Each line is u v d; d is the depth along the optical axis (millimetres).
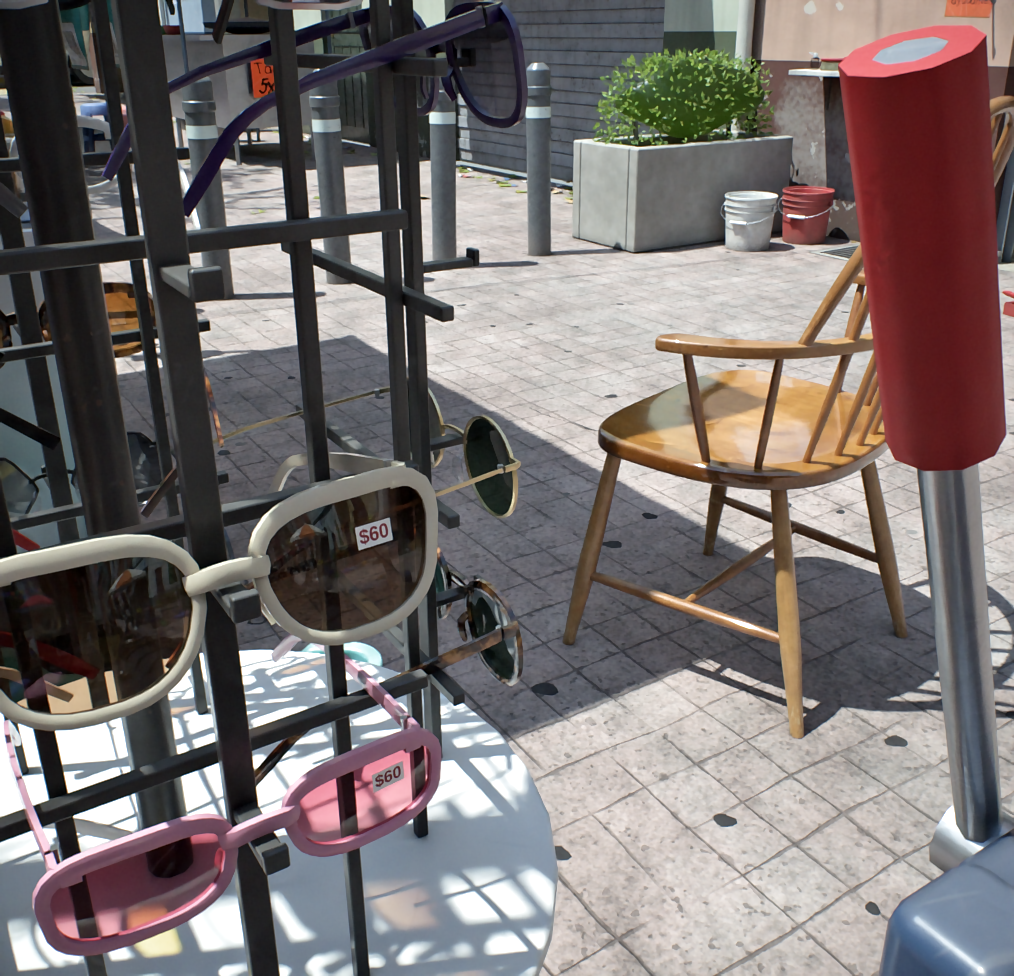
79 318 395
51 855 299
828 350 1493
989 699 249
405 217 333
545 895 488
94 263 287
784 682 1700
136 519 436
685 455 1671
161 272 265
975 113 168
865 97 170
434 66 361
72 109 374
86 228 388
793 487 1612
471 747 589
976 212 177
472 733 600
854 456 1664
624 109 5385
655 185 5278
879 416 1735
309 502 299
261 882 352
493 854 512
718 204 5550
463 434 513
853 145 179
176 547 281
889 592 1949
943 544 223
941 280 182
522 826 530
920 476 219
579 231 5706
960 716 253
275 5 245
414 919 475
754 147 5558
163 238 266
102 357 405
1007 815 285
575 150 5573
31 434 349
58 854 301
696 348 1501
